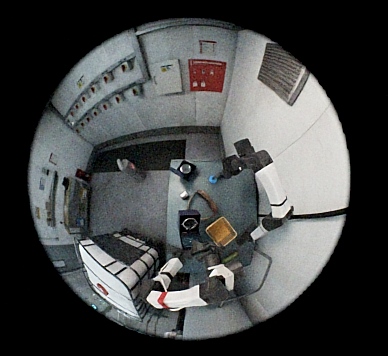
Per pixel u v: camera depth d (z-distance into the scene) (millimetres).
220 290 101
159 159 1860
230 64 473
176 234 559
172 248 525
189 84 901
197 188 642
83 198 1445
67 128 691
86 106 665
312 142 126
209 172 670
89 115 878
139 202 1631
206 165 687
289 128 258
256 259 440
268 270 237
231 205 592
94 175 1922
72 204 1142
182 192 640
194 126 1807
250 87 456
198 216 439
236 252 457
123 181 1782
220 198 612
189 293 117
